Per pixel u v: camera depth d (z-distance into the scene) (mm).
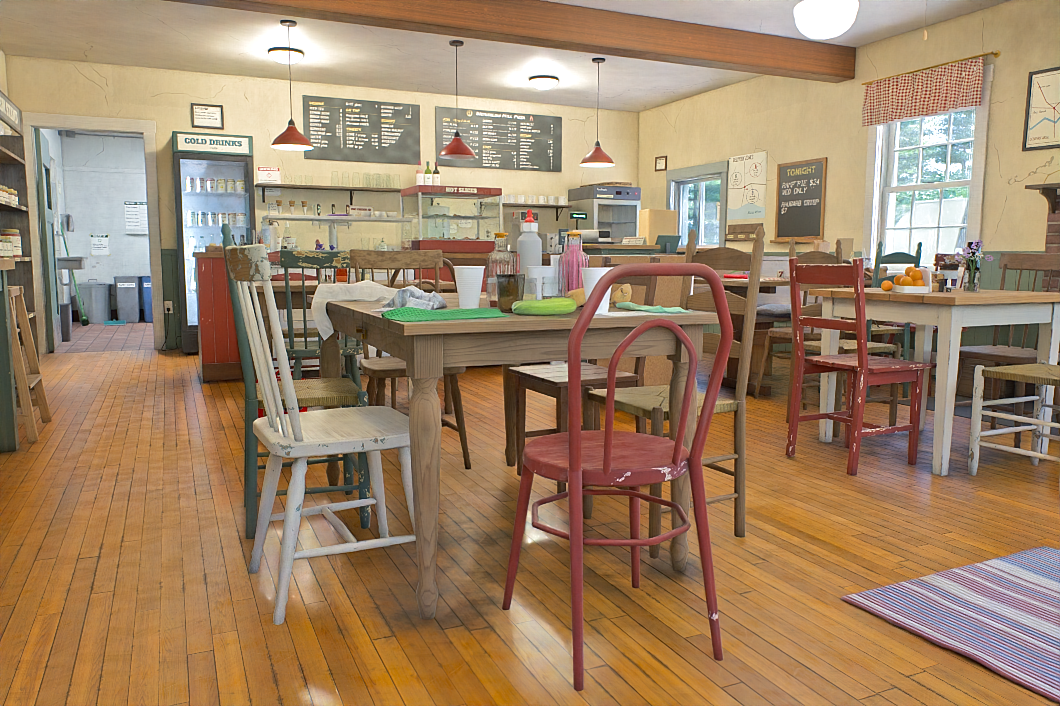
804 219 7071
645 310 2220
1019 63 5255
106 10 5577
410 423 1925
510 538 2564
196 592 2145
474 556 2409
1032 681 1693
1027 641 1879
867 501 2966
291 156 7887
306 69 7334
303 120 7885
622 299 2430
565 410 2946
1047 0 5071
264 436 2040
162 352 7343
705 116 8308
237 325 2465
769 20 5749
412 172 8407
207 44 6472
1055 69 5028
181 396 5086
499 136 8751
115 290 10307
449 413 4556
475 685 1688
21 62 6885
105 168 10531
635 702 1626
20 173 5157
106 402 4871
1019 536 2601
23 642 1866
